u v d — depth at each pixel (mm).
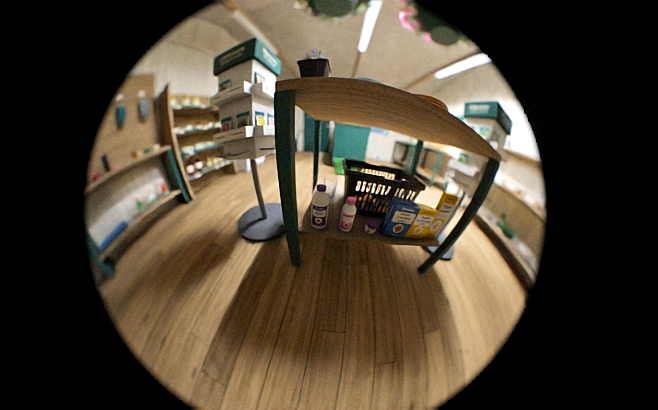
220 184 1551
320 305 439
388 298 439
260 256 636
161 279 325
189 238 651
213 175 1680
